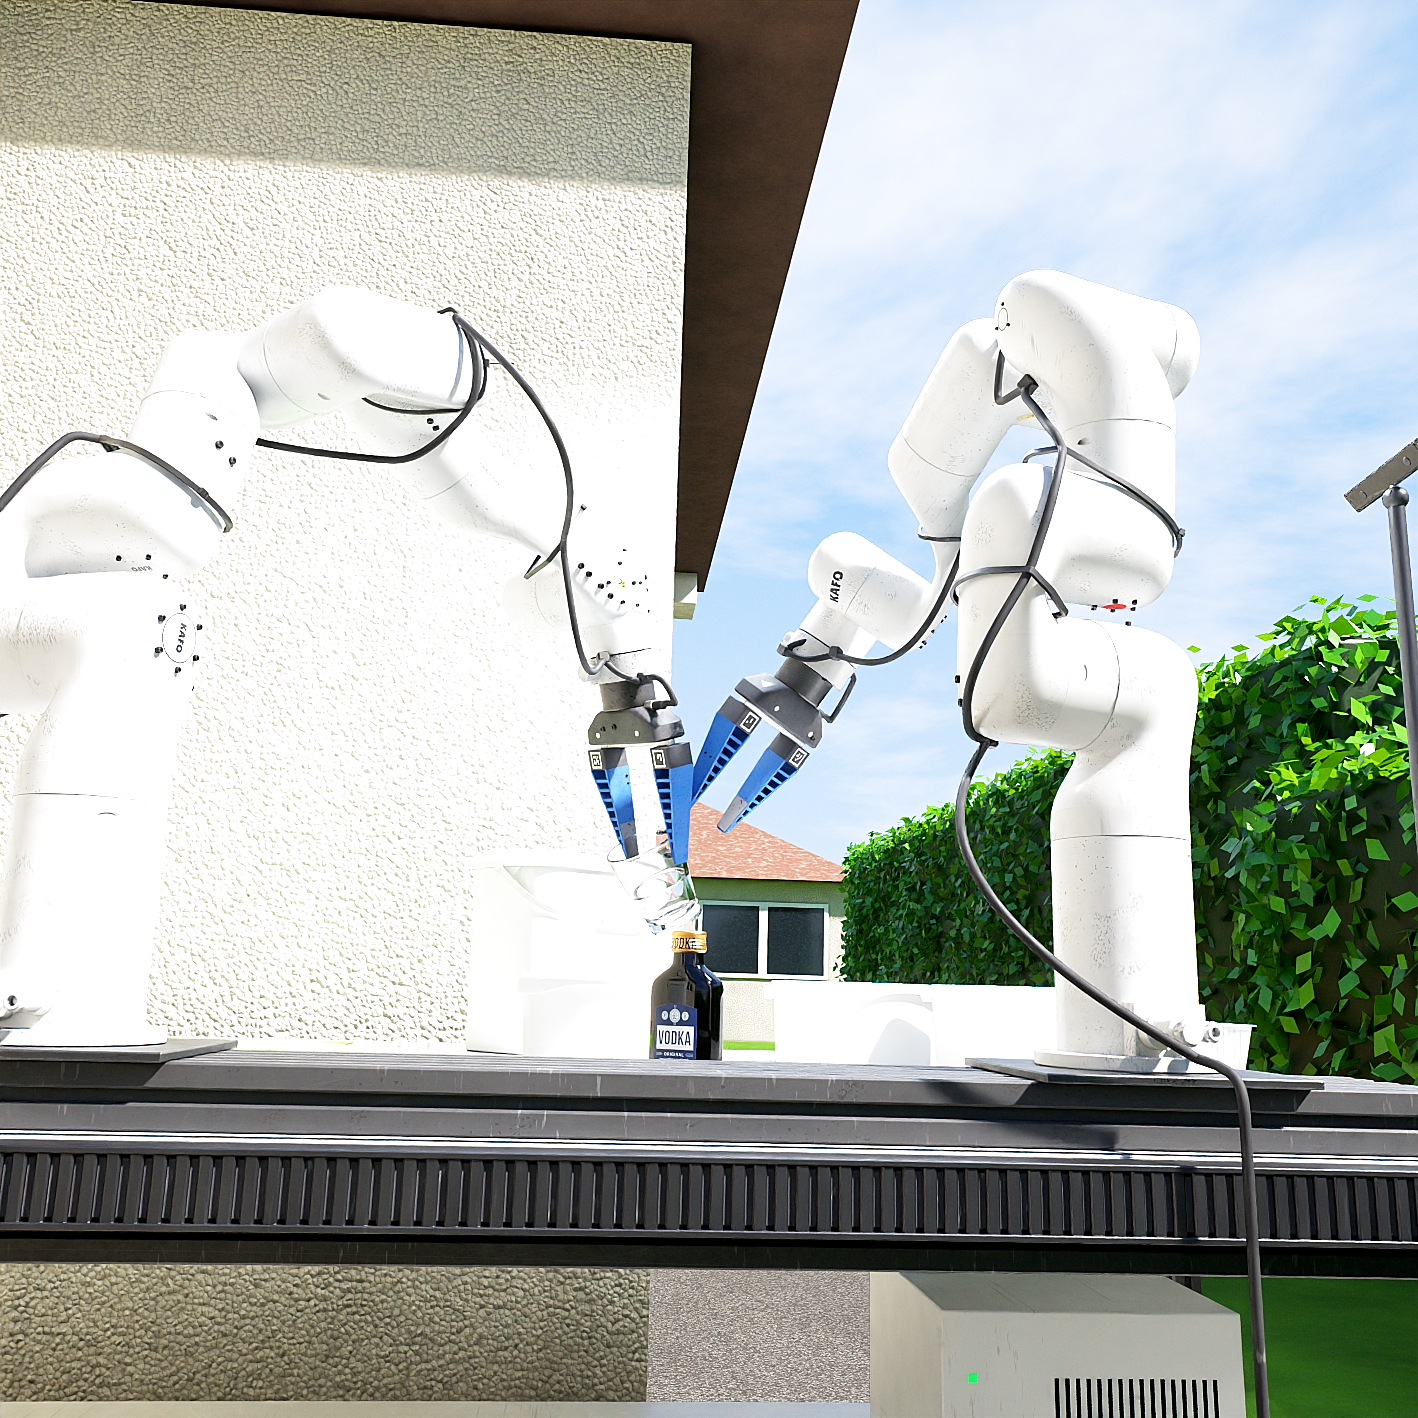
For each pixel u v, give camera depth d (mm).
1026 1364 1220
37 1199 731
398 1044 1890
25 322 2313
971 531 957
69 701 856
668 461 2345
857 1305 3466
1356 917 4969
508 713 2229
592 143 2467
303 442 2304
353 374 1027
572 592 1223
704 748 1380
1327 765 5101
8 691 898
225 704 2198
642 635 1369
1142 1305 1268
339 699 2214
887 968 14393
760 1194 764
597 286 2406
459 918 2153
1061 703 903
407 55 2477
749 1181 768
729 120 2776
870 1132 818
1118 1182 784
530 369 2363
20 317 2314
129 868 858
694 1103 819
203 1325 2000
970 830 11772
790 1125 815
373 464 2304
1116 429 960
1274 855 5415
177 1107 786
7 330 2308
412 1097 805
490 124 2459
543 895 1733
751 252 3270
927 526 1226
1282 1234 786
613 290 2407
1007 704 903
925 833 13429
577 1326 2037
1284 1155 833
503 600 1334
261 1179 745
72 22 2441
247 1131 787
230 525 977
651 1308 3370
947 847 12060
